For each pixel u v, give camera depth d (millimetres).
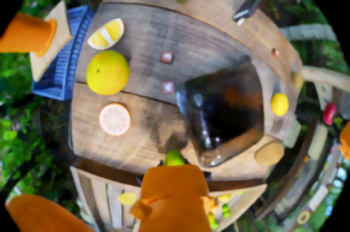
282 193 744
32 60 141
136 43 209
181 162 254
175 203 90
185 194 108
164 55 209
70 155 1135
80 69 206
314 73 214
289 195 803
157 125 270
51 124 981
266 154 335
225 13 197
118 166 294
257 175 398
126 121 250
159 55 223
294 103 311
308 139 597
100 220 417
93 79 151
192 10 193
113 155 282
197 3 186
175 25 205
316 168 499
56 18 121
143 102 251
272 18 582
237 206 468
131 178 286
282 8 469
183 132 283
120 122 249
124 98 243
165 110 262
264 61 250
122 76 173
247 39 223
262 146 342
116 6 169
